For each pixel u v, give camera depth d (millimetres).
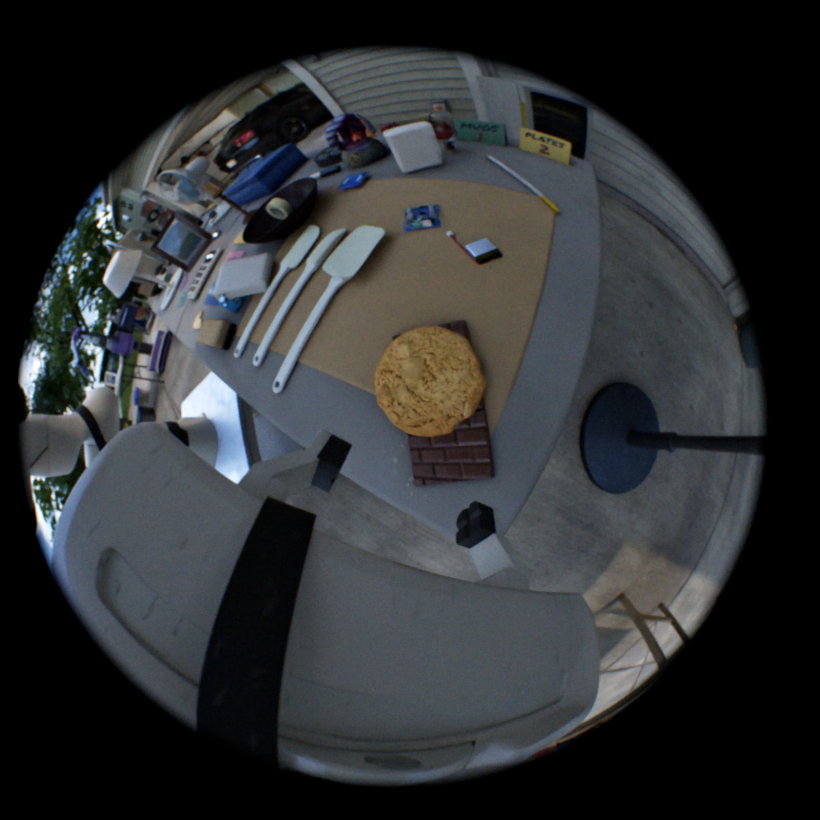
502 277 202
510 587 66
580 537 711
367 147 232
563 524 748
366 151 240
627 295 644
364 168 279
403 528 977
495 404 203
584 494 728
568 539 731
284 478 72
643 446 501
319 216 296
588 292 169
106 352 3671
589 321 171
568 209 166
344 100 478
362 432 245
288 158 314
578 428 758
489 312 207
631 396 622
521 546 803
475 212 211
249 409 521
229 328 328
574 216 164
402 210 245
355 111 632
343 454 89
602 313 711
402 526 979
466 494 208
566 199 164
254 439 508
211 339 314
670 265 446
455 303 219
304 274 277
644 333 619
